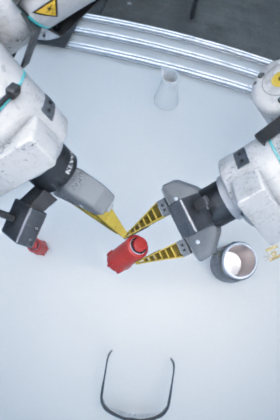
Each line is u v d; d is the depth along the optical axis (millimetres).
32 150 276
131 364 801
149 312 836
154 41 1053
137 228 508
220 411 765
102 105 987
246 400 771
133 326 826
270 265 866
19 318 828
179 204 376
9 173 291
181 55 1028
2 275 856
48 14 294
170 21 2069
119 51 1017
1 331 817
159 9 2099
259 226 378
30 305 837
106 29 1067
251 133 967
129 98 994
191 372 795
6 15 281
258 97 421
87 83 1008
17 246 877
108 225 445
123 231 466
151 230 891
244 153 393
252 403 769
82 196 359
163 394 779
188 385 785
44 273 860
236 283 854
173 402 773
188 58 1029
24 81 290
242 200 353
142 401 774
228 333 820
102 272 862
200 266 866
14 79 278
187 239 455
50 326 824
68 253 874
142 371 796
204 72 998
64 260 869
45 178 350
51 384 783
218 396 776
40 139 280
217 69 1025
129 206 907
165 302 842
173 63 1029
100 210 366
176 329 824
